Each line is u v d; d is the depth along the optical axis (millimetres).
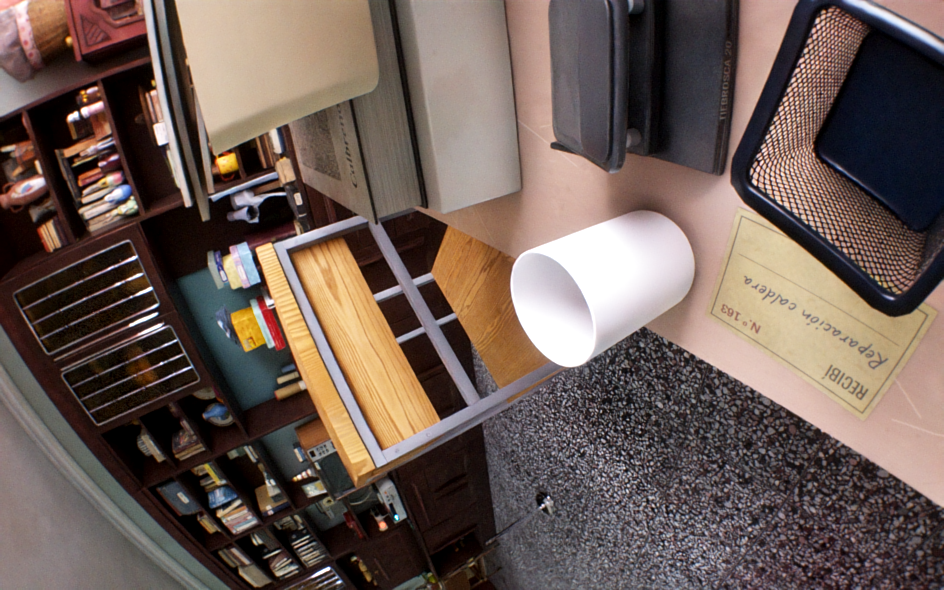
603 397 1678
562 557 2716
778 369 241
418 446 757
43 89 1199
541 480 2513
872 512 775
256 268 1889
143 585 2025
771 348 241
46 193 1372
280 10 193
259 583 2739
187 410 2019
